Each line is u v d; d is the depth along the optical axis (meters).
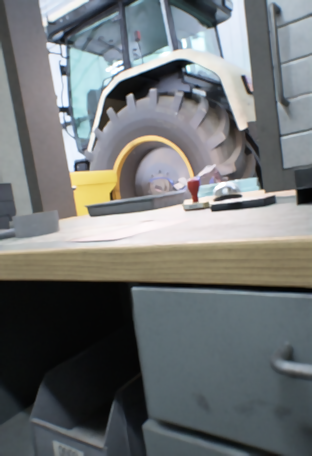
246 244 0.362
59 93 11.190
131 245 0.448
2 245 0.725
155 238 0.483
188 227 0.553
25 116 1.442
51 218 0.846
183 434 0.449
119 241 0.509
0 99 1.515
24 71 1.453
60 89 11.142
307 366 0.307
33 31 1.502
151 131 4.142
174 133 3.956
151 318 0.442
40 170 1.475
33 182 1.477
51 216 0.846
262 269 0.357
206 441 0.431
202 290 0.399
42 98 1.511
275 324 0.358
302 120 0.869
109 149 4.470
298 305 0.343
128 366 1.011
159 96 4.096
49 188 1.503
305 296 0.339
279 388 0.366
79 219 1.317
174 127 3.928
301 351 0.348
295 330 0.348
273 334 0.361
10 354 0.953
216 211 0.770
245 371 0.384
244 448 0.412
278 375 0.365
